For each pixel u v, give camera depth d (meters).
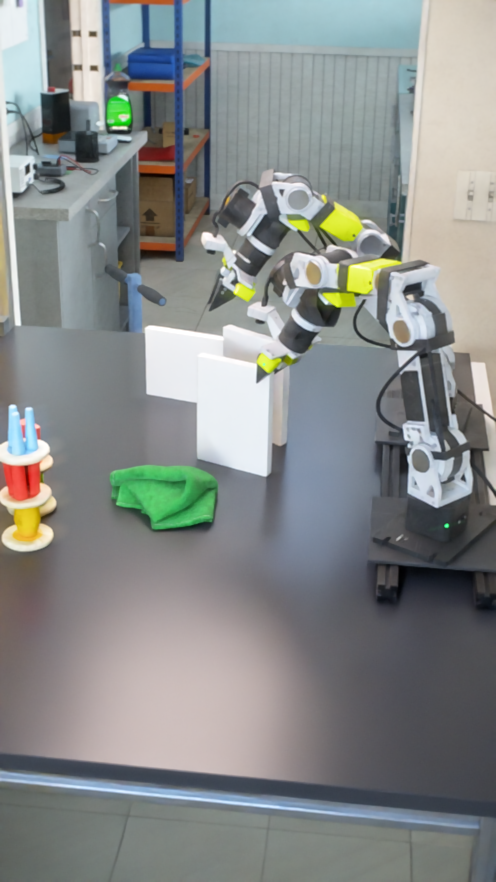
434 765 1.396
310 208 1.997
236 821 2.535
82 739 1.426
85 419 2.275
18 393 2.384
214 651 1.595
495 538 1.816
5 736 1.428
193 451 2.156
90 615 1.667
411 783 1.367
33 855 2.435
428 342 1.691
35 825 2.513
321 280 1.826
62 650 1.590
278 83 6.935
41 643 1.604
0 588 1.726
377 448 2.183
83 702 1.490
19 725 1.447
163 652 1.590
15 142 4.534
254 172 7.175
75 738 1.427
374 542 1.797
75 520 1.914
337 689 1.525
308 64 6.871
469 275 2.755
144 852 2.449
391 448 2.126
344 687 1.529
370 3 6.690
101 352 2.601
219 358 2.034
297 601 1.710
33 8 4.654
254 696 1.508
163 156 6.157
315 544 1.860
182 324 5.392
